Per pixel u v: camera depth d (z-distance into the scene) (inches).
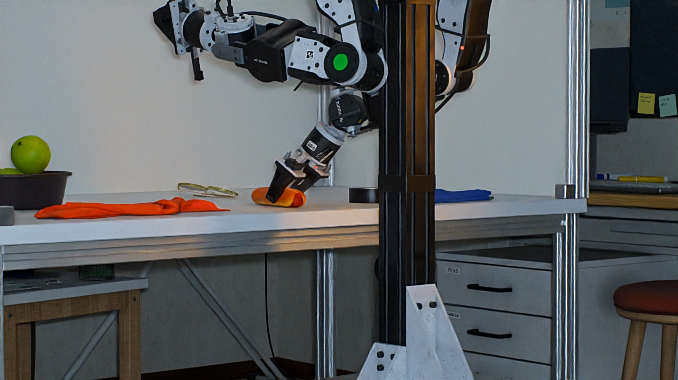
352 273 199.69
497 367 140.49
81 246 86.57
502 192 120.27
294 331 209.84
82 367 193.27
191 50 91.40
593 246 147.44
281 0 133.48
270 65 84.54
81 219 88.75
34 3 118.17
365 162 133.18
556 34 115.35
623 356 140.50
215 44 86.43
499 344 140.20
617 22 163.65
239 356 208.88
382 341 90.17
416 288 88.91
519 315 138.11
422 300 88.97
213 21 87.79
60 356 191.21
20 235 83.67
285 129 134.22
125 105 123.69
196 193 122.39
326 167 104.05
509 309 139.07
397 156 88.73
